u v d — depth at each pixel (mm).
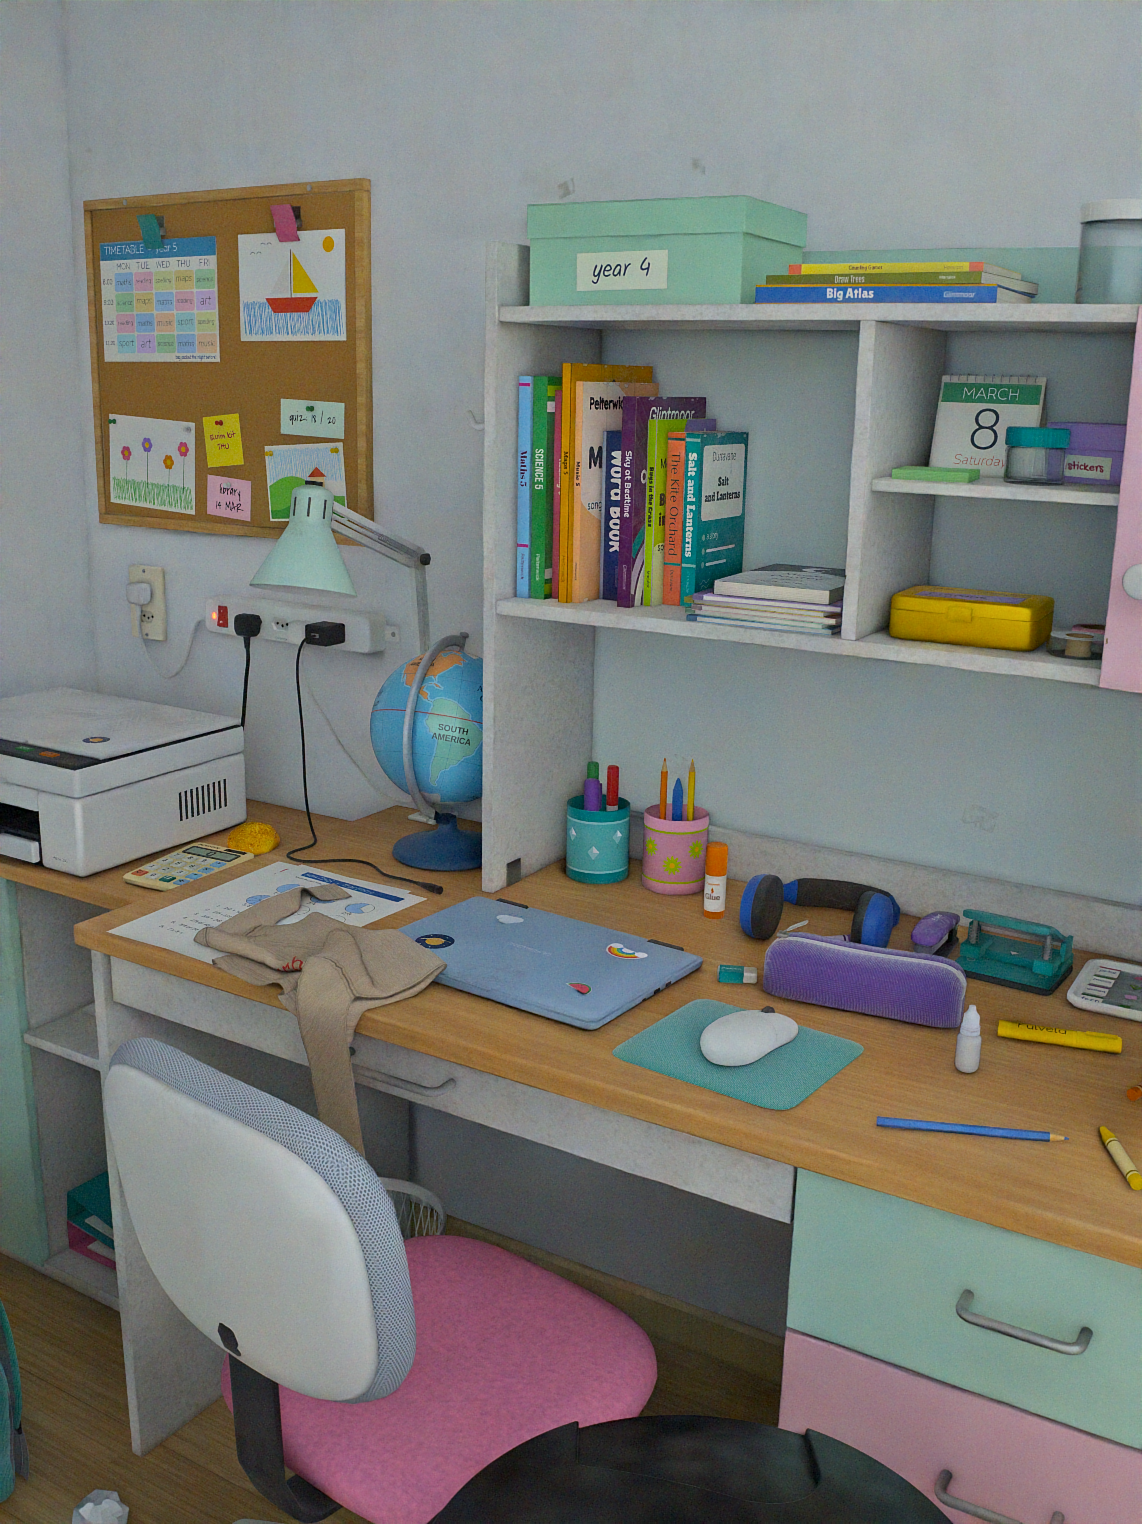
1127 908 1601
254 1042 1580
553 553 1709
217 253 2121
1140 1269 1099
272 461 2146
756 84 1667
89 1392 1969
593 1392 1402
